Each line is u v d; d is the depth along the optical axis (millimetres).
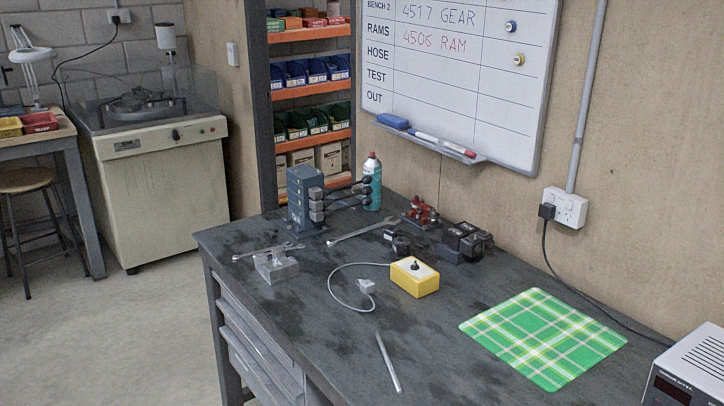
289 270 1569
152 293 3082
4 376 2496
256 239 1792
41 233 3503
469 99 1701
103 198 3136
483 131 1687
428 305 1474
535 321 1409
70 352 2642
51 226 3440
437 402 1166
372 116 2157
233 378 2054
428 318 1424
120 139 2859
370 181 1842
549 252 1614
